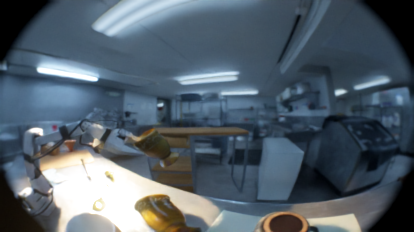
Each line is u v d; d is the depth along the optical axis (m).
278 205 0.197
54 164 0.249
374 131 0.515
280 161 0.943
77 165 0.331
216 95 2.312
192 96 2.343
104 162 0.440
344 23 0.218
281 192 0.910
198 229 0.116
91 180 0.259
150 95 4.052
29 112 0.671
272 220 0.104
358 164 0.477
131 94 3.246
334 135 0.940
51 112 1.147
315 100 1.556
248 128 4.993
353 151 0.580
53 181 0.147
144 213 0.135
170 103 5.266
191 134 1.135
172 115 5.344
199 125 5.164
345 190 0.485
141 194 0.257
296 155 0.887
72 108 1.613
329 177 0.820
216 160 2.434
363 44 0.284
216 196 1.146
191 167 1.234
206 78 2.317
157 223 0.115
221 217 0.182
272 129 2.792
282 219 0.100
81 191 0.179
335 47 0.533
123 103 2.990
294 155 0.894
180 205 0.229
